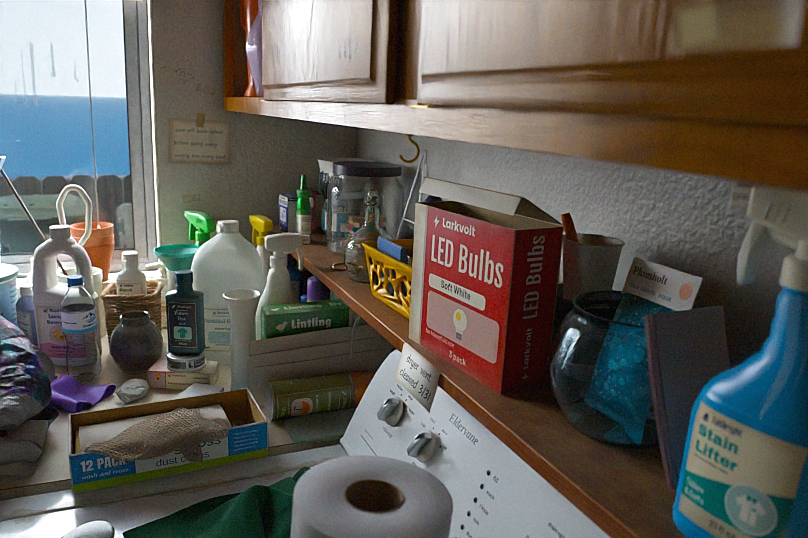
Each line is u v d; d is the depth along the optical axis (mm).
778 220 404
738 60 242
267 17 952
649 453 594
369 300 1027
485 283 712
